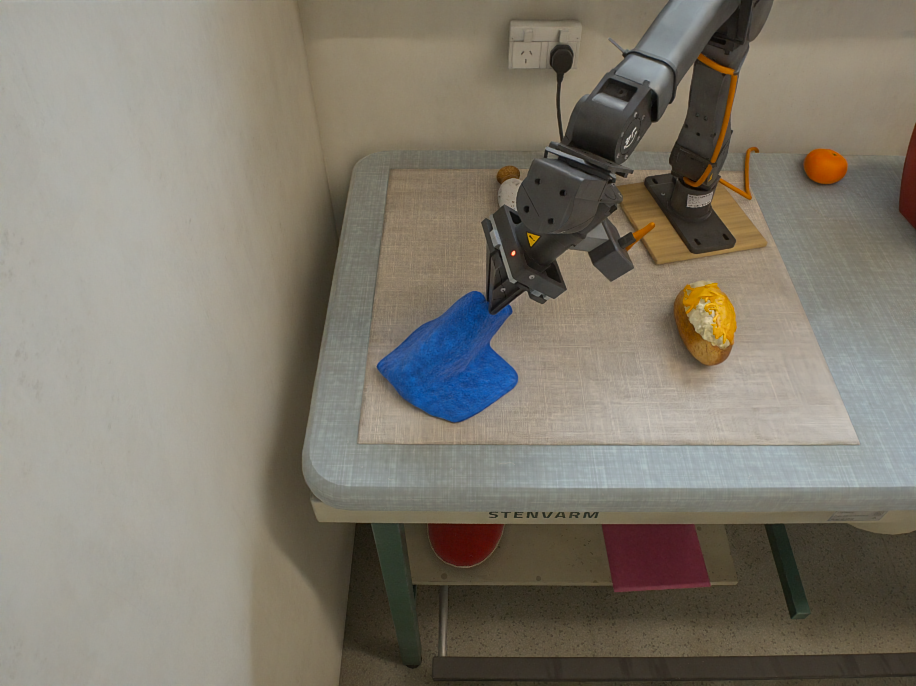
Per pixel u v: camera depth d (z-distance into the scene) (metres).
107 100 0.512
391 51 1.163
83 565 0.481
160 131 0.605
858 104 1.222
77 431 0.476
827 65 1.167
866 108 1.228
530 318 0.978
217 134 0.748
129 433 0.552
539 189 0.653
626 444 0.842
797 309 0.986
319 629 1.296
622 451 0.837
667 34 0.691
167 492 0.625
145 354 0.581
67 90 0.458
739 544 1.700
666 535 1.448
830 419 0.862
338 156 1.325
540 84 1.206
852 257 1.059
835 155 1.158
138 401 0.568
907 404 0.878
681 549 1.428
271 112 0.960
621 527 1.461
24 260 0.415
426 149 1.311
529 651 1.541
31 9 0.415
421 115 1.256
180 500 0.654
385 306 0.994
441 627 1.422
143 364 0.577
